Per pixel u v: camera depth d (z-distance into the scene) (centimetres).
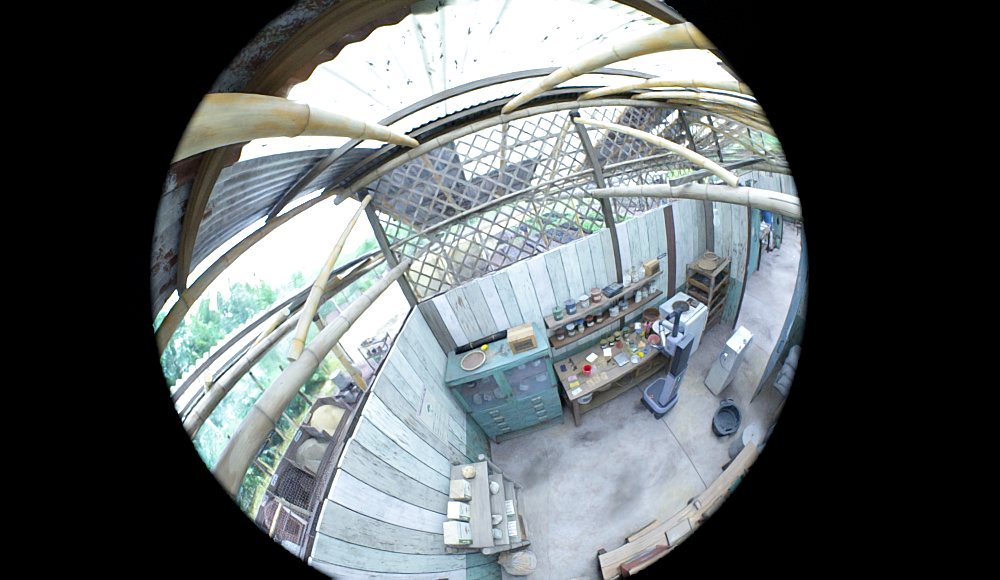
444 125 159.7
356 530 28.1
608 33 25.9
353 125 40.1
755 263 155.2
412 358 154.1
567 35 33.1
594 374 190.0
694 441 88.9
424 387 150.5
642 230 186.5
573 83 112.7
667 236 189.0
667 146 68.2
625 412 185.6
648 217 181.4
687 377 163.5
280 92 16.0
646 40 14.3
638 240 190.3
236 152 18.8
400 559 26.6
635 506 72.6
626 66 57.1
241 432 17.0
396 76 41.8
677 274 207.1
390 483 64.7
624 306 196.2
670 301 209.5
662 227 185.2
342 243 104.8
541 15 21.2
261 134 13.2
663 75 55.3
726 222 137.4
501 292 203.8
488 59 50.2
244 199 42.8
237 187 31.6
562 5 15.8
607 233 187.3
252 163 29.8
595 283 205.0
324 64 18.6
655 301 218.5
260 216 73.4
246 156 23.8
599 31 25.6
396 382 119.9
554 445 194.7
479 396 206.8
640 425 157.3
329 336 72.1
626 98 144.5
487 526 63.8
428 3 12.7
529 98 99.4
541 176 173.7
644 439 138.2
